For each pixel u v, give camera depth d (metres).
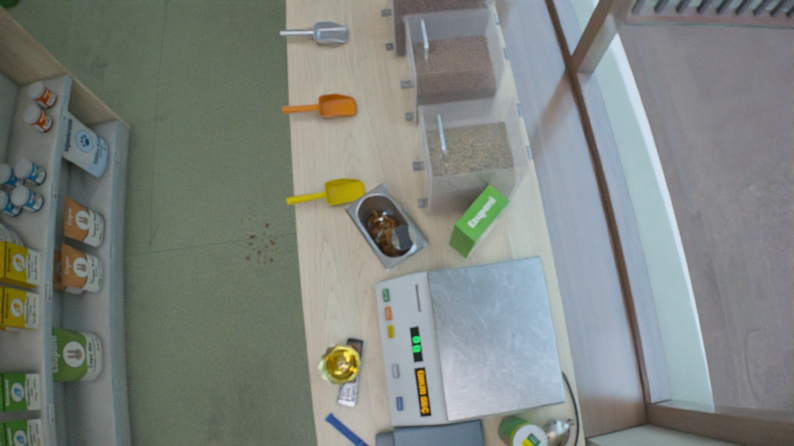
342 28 1.309
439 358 0.981
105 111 1.924
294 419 1.803
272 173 2.057
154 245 1.976
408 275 1.056
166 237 1.985
